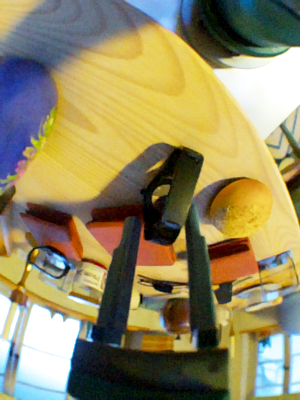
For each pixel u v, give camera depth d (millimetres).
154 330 1163
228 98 104
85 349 58
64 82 105
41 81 73
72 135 141
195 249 103
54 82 95
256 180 142
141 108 120
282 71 166
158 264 238
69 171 174
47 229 215
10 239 357
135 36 80
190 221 123
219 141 131
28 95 64
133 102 117
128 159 155
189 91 106
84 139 144
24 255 454
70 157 159
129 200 194
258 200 135
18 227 310
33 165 172
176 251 268
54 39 77
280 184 150
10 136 60
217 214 159
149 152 147
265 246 239
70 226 228
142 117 125
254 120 241
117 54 90
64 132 139
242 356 958
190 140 134
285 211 176
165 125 128
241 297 449
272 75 177
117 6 62
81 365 50
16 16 50
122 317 87
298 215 492
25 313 751
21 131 66
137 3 132
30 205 223
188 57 88
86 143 146
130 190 183
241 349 1022
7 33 60
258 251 252
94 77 103
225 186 163
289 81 173
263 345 882
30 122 71
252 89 205
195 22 123
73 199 206
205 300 74
